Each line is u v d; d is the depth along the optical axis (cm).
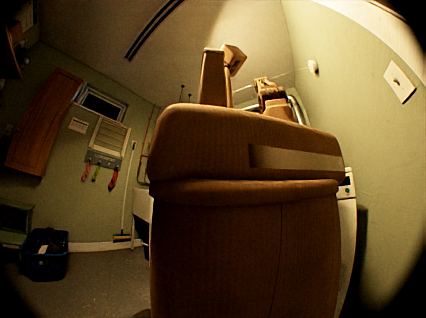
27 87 42.5
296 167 15.9
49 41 46.8
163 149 14.3
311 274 9.2
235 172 14.4
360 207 31.5
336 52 29.5
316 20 29.1
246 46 97.2
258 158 15.2
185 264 10.3
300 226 12.0
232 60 55.8
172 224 12.2
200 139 15.0
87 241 82.5
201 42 97.5
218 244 10.9
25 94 42.1
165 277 9.9
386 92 12.4
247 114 17.7
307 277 9.0
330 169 16.9
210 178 14.0
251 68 123.1
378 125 19.5
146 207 110.4
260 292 8.5
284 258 10.3
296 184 13.2
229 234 11.3
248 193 12.4
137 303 41.7
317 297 7.4
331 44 29.8
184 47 103.0
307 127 19.7
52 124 66.1
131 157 148.3
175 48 103.6
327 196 14.2
